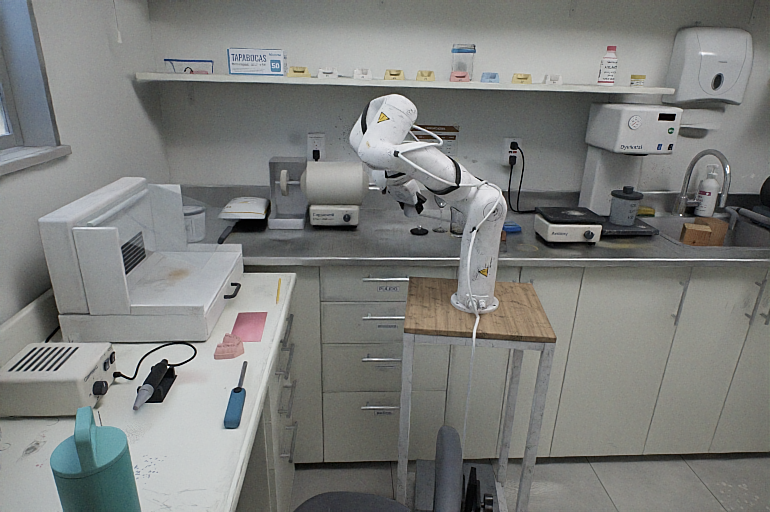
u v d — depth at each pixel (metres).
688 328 1.788
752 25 1.976
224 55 1.894
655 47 1.983
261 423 1.307
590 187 1.969
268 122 1.992
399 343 1.735
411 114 1.143
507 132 2.067
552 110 2.046
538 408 1.246
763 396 1.923
